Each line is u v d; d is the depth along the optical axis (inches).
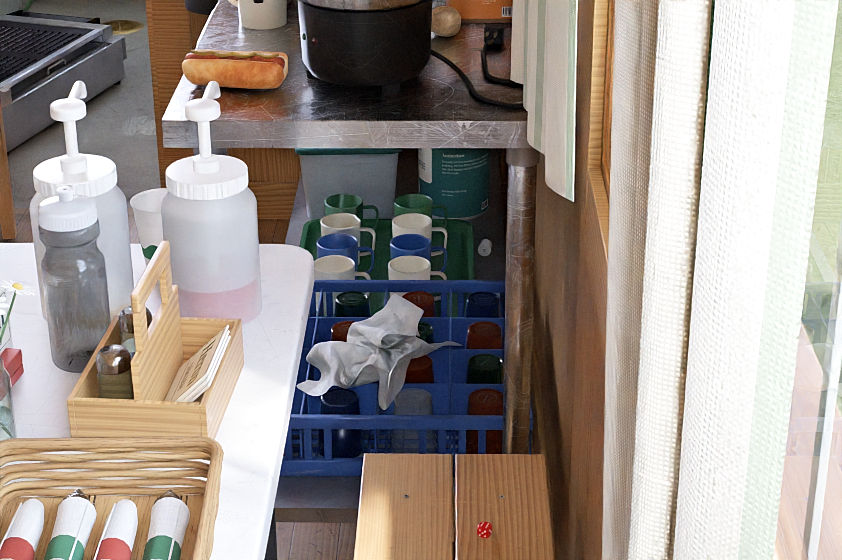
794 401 53.03
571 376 91.19
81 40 192.14
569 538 92.27
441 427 99.12
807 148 14.53
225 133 85.92
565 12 56.89
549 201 112.35
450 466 88.07
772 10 14.52
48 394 71.78
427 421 98.95
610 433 33.06
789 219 14.96
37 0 234.36
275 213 161.58
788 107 14.62
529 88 63.91
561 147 59.30
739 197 15.55
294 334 76.86
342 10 86.84
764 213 15.24
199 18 153.39
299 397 104.27
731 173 15.60
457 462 88.43
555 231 105.73
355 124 85.56
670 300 20.04
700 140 19.02
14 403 71.07
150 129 185.47
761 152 15.09
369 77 88.23
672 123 19.13
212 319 73.17
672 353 20.31
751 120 15.13
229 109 87.15
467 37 98.74
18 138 179.64
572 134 58.49
